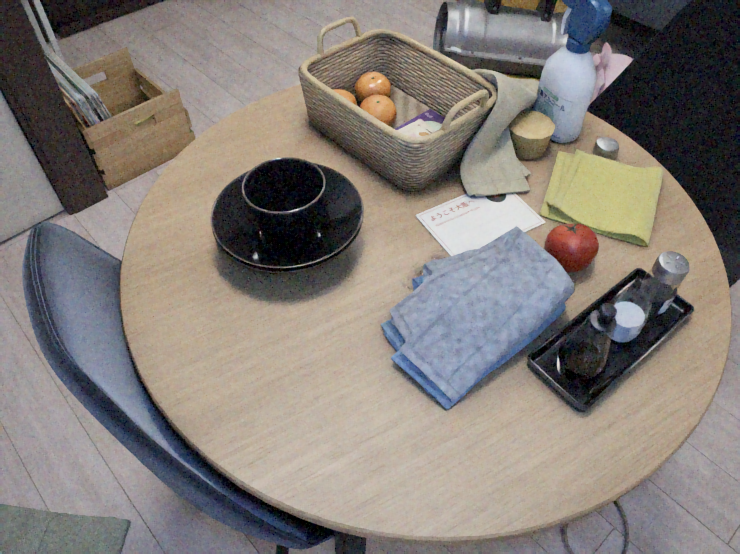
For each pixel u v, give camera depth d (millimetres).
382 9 2661
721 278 733
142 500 1258
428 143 751
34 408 1392
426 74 912
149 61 2373
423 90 934
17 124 1551
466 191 819
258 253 714
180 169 856
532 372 646
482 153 844
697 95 1085
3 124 1524
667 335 660
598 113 1213
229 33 2517
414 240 770
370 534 540
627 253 759
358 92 924
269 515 745
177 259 746
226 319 688
